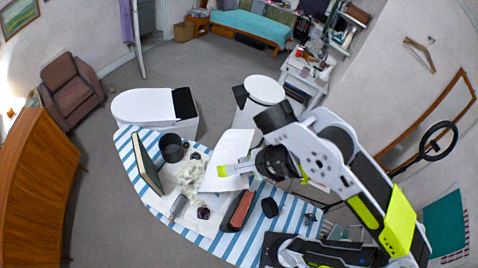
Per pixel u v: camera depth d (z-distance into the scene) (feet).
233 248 1.436
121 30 5.287
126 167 1.680
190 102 4.207
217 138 5.583
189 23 9.244
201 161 1.875
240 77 7.986
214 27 10.547
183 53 8.497
